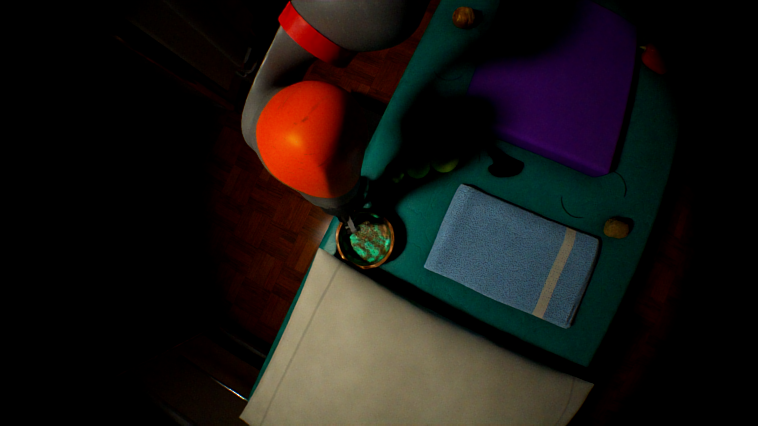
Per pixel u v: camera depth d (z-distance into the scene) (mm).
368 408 509
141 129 1461
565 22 560
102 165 1490
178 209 1402
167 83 973
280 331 672
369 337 527
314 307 563
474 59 640
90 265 1472
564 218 600
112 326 1433
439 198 635
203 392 843
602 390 1111
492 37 580
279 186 1338
